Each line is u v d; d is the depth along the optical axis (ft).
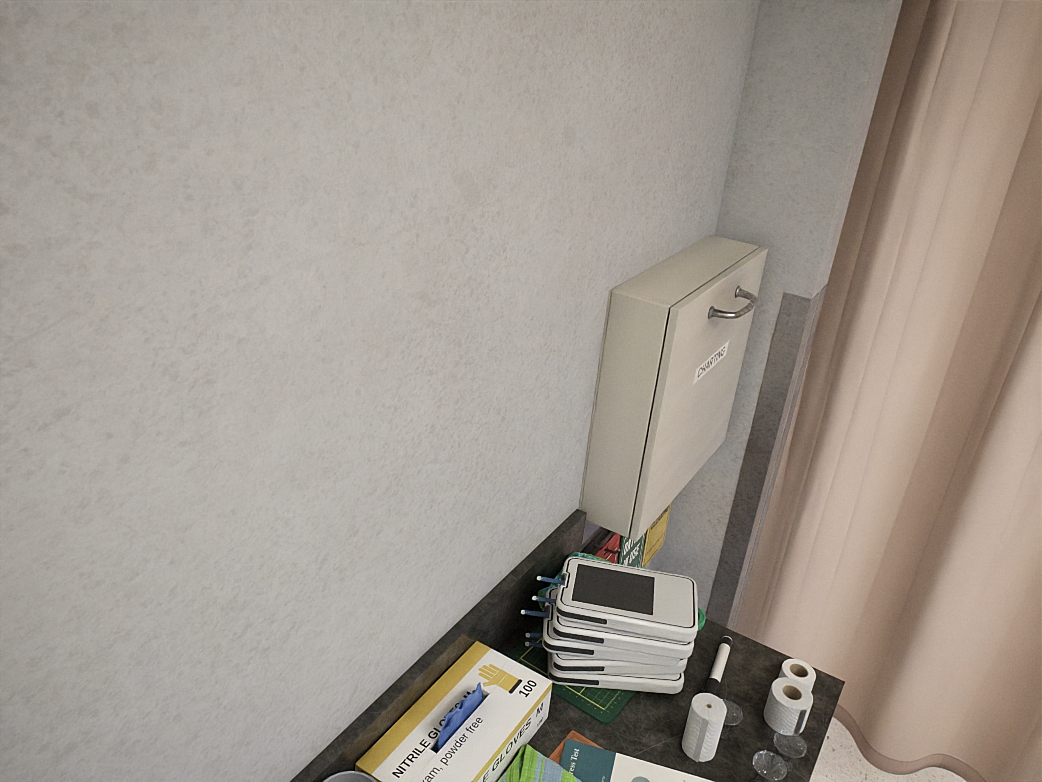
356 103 2.098
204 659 2.251
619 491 4.253
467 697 3.236
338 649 2.818
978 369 15.378
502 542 3.721
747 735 3.564
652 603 3.629
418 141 2.354
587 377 3.985
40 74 1.428
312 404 2.310
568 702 3.638
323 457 2.425
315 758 2.898
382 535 2.835
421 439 2.861
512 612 3.918
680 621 3.538
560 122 3.012
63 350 1.621
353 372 2.424
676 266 4.310
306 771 2.849
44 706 1.843
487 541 3.581
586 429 4.186
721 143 4.619
